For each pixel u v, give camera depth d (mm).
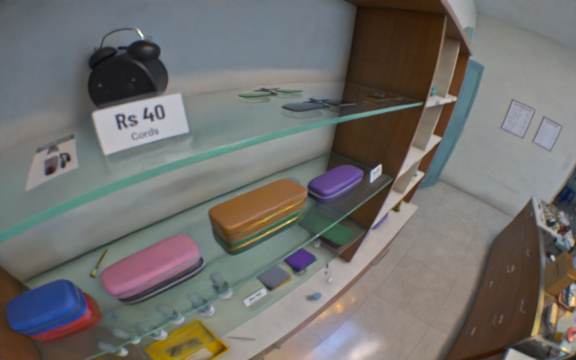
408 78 453
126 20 177
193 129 362
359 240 821
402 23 379
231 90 368
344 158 706
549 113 1552
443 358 971
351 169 558
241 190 538
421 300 1487
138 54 155
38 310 123
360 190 718
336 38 452
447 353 1003
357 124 617
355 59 517
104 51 148
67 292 167
